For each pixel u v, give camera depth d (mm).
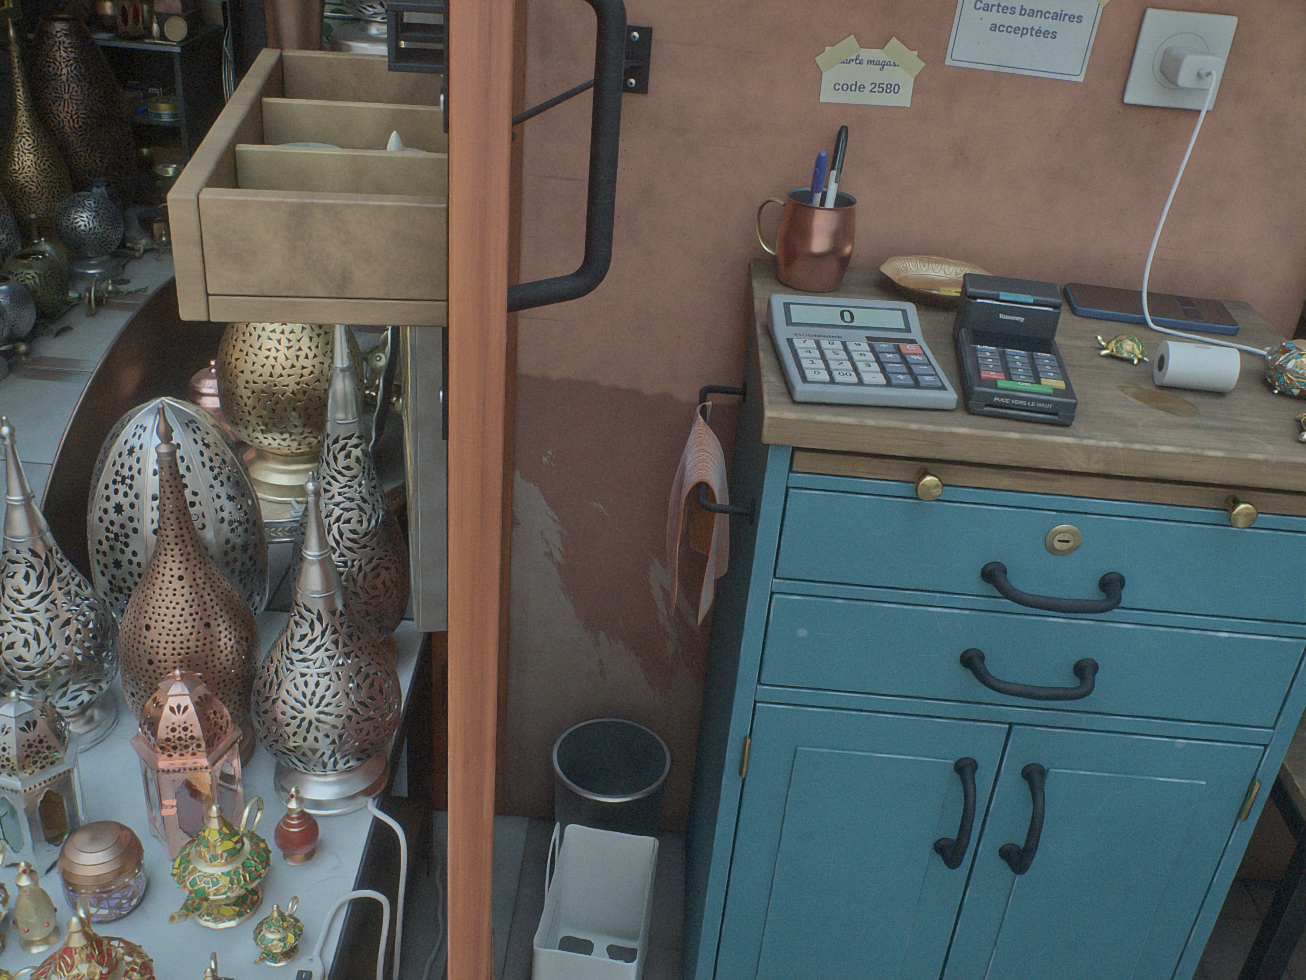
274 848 1091
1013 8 1152
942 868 1184
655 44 1179
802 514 1005
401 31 488
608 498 1416
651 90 1199
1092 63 1174
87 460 1427
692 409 1359
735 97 1200
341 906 1042
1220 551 1008
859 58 1178
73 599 1120
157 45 3426
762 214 1254
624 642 1510
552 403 1361
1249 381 1082
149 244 3336
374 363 2581
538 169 1240
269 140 679
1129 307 1194
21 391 2585
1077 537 1005
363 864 1082
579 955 1254
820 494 996
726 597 1288
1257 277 1267
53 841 1058
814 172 1111
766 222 1257
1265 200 1230
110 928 1004
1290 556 1008
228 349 1394
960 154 1219
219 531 1194
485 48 435
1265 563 1012
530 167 1239
